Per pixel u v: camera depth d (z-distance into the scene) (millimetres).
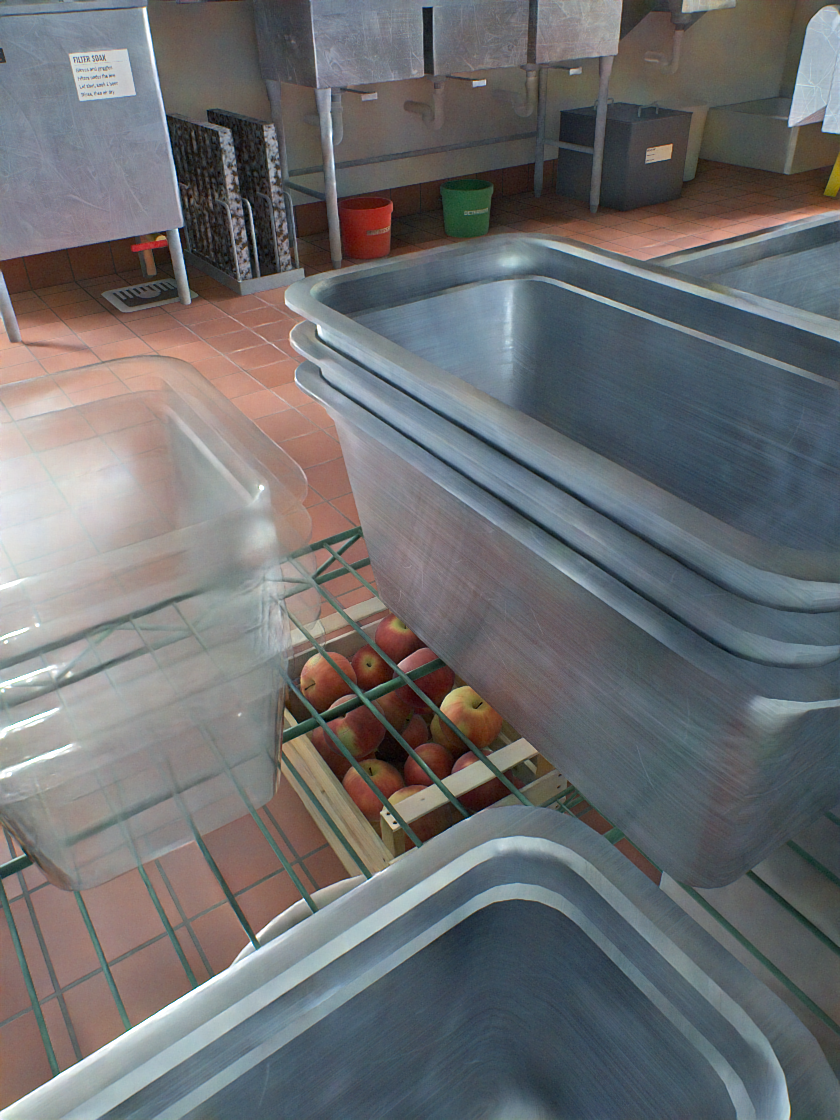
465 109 3869
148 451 2132
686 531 241
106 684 1447
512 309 502
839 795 379
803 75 856
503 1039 256
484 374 513
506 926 236
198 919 1087
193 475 2025
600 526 281
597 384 476
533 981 244
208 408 2325
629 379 456
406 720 1195
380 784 1054
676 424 437
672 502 252
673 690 297
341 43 2900
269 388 2420
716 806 313
